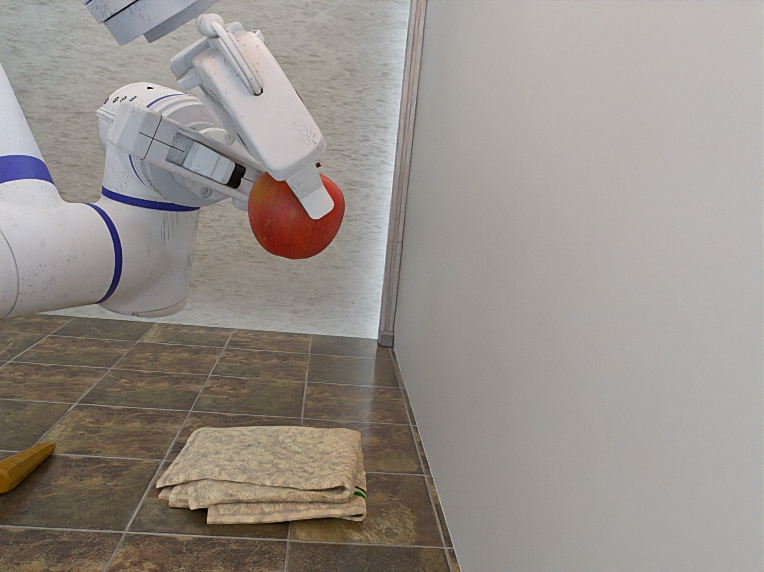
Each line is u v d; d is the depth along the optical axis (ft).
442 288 3.000
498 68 2.277
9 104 2.123
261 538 2.312
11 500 2.389
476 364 2.253
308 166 1.390
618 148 1.269
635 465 1.104
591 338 1.324
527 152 1.860
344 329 5.090
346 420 3.385
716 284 0.918
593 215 1.363
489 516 1.947
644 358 1.103
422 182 3.923
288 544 2.292
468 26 2.879
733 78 0.916
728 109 0.922
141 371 3.786
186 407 3.351
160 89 2.230
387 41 4.719
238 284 4.955
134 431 3.030
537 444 1.587
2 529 2.216
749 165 0.866
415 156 4.350
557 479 1.443
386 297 4.755
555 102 1.656
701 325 0.946
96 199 4.751
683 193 1.023
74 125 4.643
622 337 1.189
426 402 3.179
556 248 1.566
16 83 4.559
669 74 1.095
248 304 4.990
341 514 2.437
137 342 4.289
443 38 3.559
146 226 2.258
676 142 1.056
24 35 4.506
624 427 1.154
